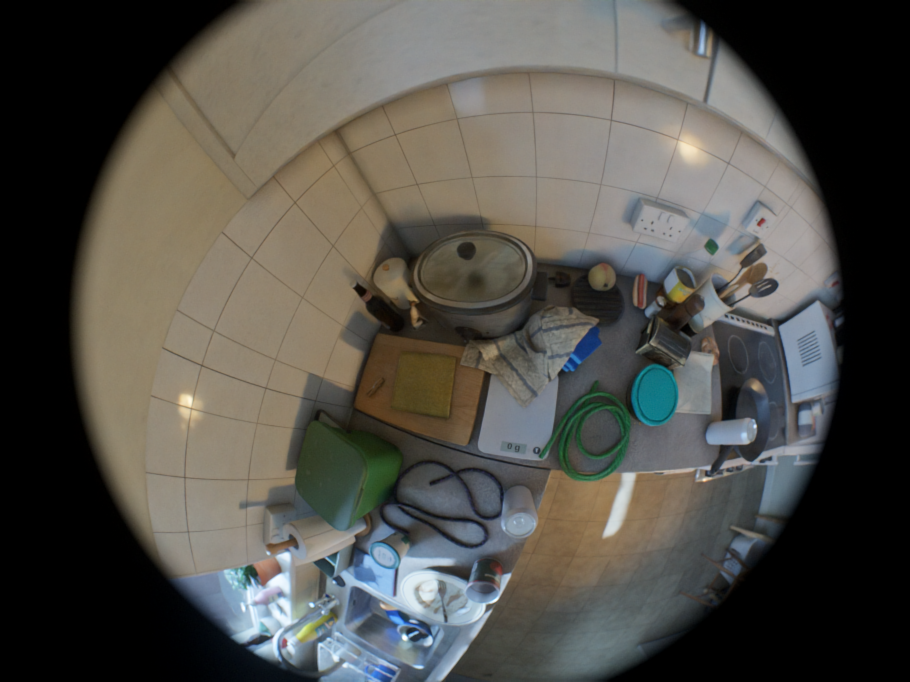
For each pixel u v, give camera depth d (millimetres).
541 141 292
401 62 68
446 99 252
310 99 86
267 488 255
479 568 256
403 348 593
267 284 297
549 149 302
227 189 168
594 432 388
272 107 81
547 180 371
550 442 387
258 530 184
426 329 627
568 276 548
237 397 238
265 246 275
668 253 376
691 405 306
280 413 334
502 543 312
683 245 326
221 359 211
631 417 370
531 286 402
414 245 718
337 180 393
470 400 485
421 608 205
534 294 445
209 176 125
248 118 85
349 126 314
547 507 906
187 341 147
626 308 491
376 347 618
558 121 240
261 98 70
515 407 454
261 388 294
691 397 315
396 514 397
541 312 465
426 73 77
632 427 358
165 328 109
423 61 68
